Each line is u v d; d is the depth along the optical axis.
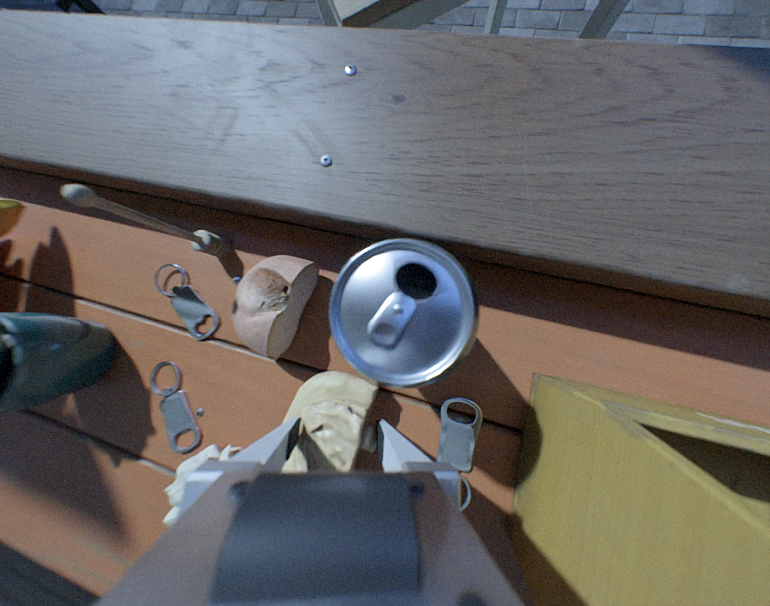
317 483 0.058
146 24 0.222
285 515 0.051
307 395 0.186
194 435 0.229
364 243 0.224
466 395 0.198
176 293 0.241
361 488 0.058
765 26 1.059
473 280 0.206
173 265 0.244
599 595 0.101
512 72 0.168
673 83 0.152
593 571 0.105
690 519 0.076
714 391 0.175
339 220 0.178
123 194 0.270
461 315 0.090
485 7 1.261
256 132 0.194
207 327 0.239
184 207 0.257
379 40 0.186
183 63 0.211
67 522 0.239
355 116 0.182
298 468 0.171
